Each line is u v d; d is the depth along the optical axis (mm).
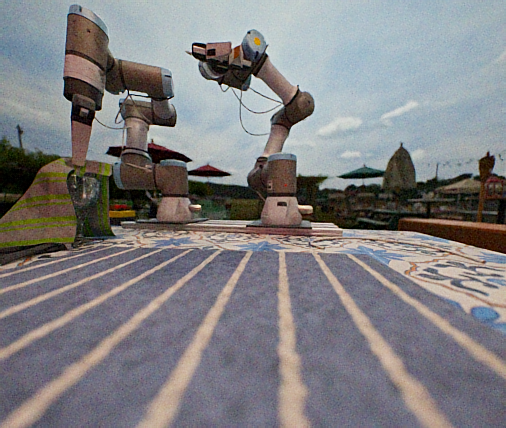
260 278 206
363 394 81
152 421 71
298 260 272
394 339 114
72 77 352
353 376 90
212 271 227
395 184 4898
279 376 90
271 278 207
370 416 73
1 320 132
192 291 176
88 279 202
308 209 545
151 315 138
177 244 393
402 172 4964
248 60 474
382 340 114
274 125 664
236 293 172
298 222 545
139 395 81
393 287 185
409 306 151
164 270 230
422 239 456
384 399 79
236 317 136
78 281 197
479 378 89
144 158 615
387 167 5260
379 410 75
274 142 657
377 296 167
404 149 5043
